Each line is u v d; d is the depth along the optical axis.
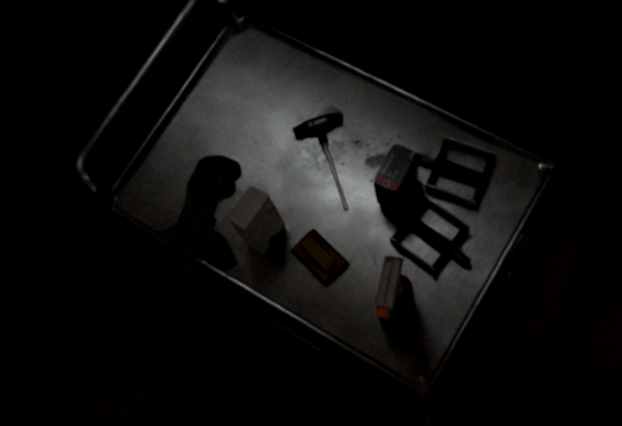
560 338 2.122
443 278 1.410
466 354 1.992
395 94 1.529
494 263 1.407
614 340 2.103
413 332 1.388
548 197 2.245
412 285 1.413
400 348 1.382
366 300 1.416
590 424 2.047
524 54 2.390
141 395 2.218
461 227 1.435
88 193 2.431
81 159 1.476
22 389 2.267
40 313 2.331
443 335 1.380
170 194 1.527
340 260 1.426
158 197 1.529
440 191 1.438
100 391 2.237
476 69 2.395
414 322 1.393
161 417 2.192
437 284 1.408
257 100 1.566
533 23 2.418
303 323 1.395
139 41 2.576
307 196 1.491
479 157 1.471
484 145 1.477
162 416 2.193
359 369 1.695
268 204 1.375
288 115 1.547
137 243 2.360
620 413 2.046
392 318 1.304
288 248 1.464
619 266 2.161
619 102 2.305
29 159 2.494
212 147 1.547
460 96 2.377
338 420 2.130
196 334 2.252
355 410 2.132
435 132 1.498
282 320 1.751
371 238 1.450
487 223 1.431
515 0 2.449
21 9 2.674
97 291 2.330
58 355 2.285
